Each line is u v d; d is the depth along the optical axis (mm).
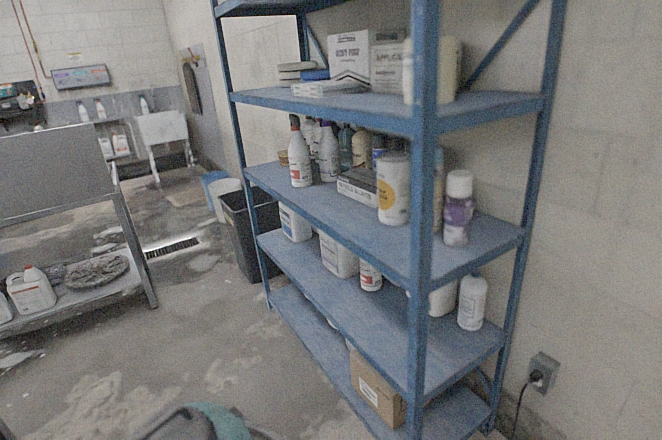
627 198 787
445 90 800
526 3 842
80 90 4480
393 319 1296
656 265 771
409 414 1020
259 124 2730
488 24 954
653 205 746
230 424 997
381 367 1102
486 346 1141
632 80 715
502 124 1009
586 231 889
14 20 3902
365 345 1191
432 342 1178
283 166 1803
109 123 4778
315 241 1888
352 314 1339
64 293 2140
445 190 1275
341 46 1226
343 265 1522
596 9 731
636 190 767
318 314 1954
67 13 4150
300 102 1059
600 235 861
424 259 782
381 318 1306
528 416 1227
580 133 836
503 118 780
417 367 916
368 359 1166
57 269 2332
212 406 1066
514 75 935
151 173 5276
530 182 971
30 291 1926
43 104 4316
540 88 875
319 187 1475
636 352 856
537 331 1102
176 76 5035
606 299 890
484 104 765
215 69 3346
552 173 924
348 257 1517
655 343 812
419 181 708
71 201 1845
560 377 1072
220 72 3233
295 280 1588
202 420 916
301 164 1450
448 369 1072
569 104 838
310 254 1769
